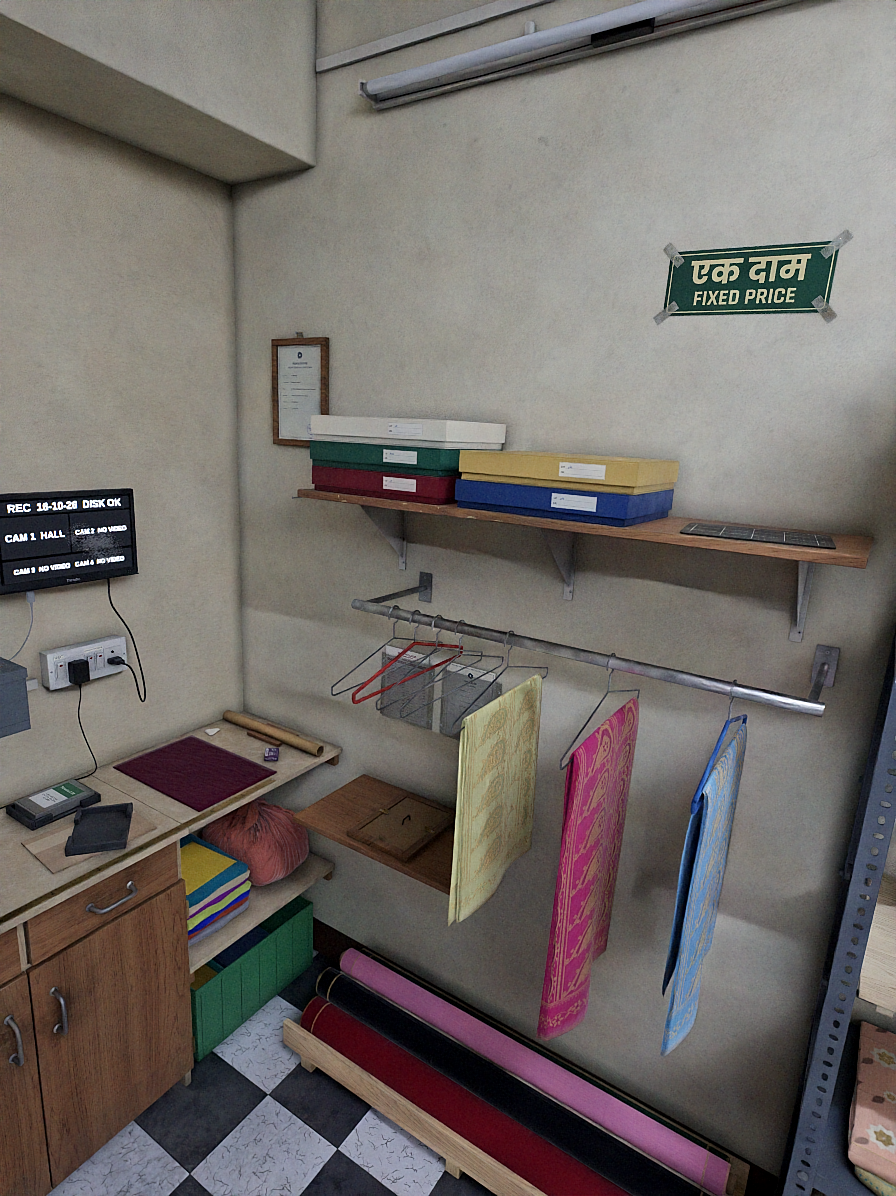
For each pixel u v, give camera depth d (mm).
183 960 1760
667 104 1334
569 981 1336
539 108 1470
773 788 1445
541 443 1598
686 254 1360
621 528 1222
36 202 1570
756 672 1424
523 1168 1568
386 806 1895
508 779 1517
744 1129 1614
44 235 1596
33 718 1765
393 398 1805
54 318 1645
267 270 1968
